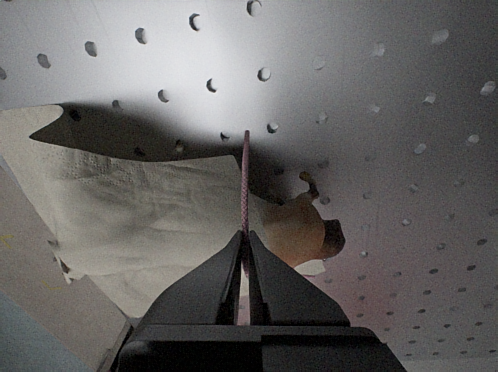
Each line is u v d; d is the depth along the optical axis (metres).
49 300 2.000
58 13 0.202
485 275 0.347
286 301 0.066
